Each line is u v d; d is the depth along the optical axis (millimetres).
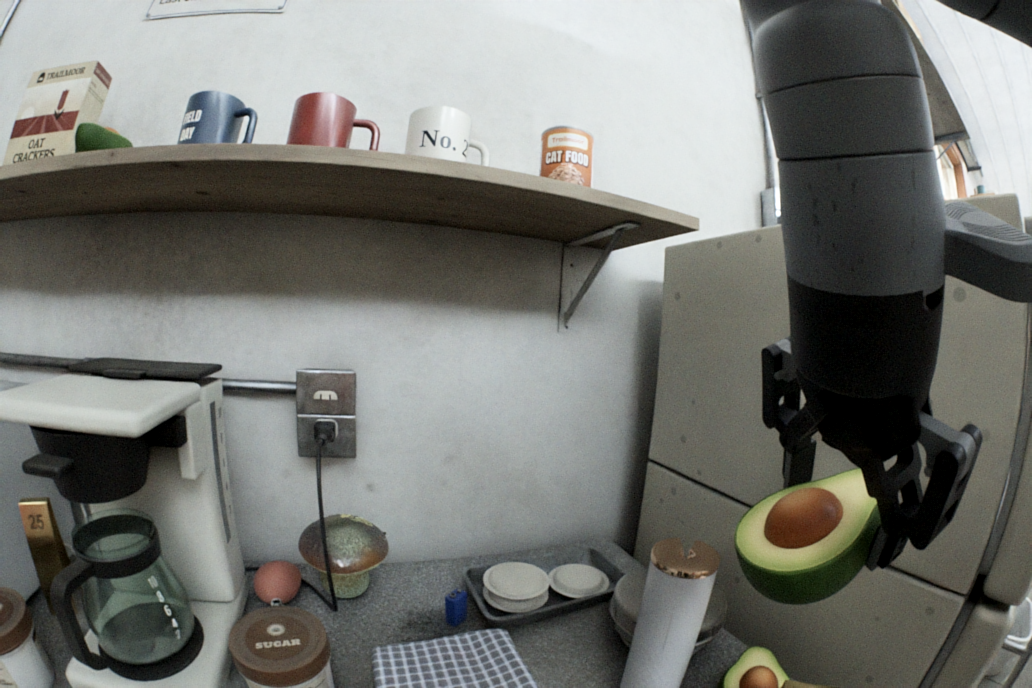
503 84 610
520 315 651
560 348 681
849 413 157
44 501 225
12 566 164
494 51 598
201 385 382
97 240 381
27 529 196
